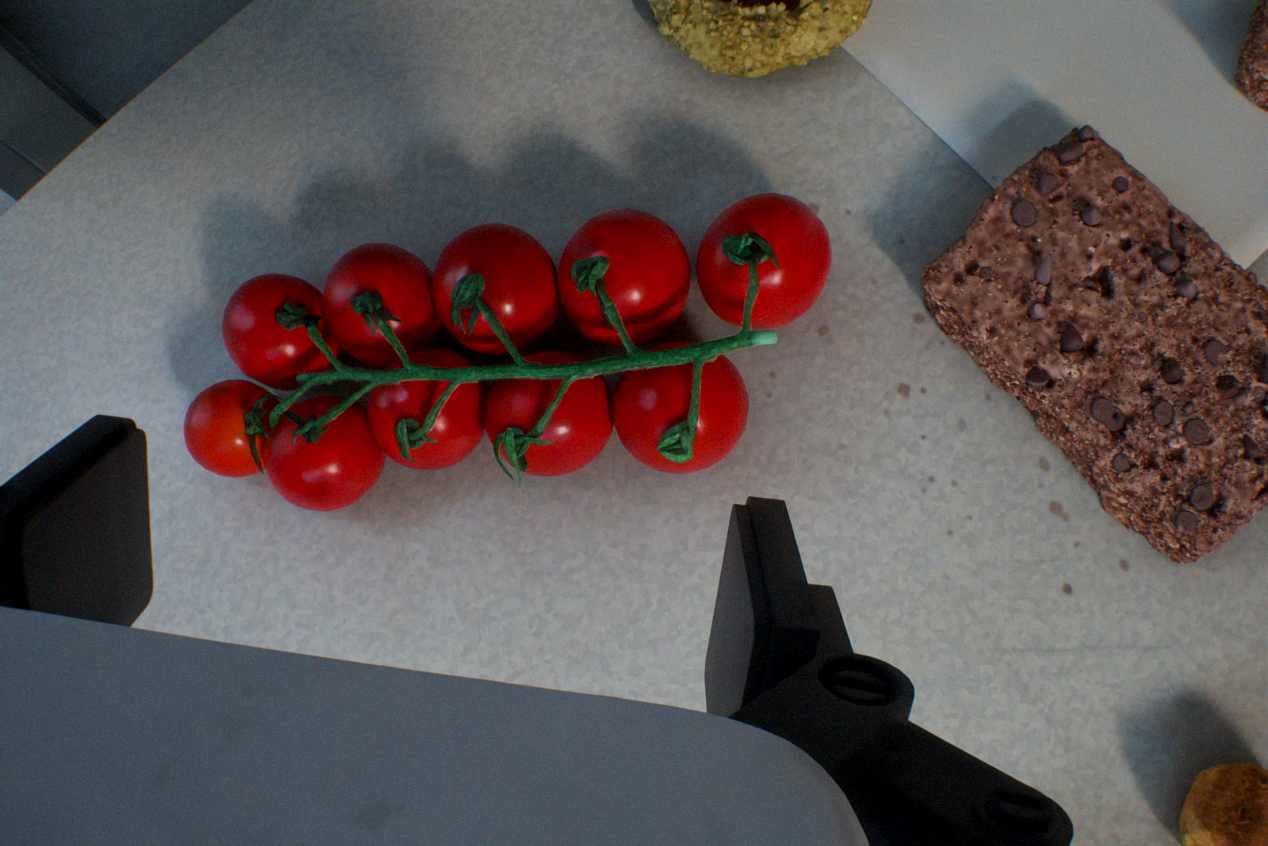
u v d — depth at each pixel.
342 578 0.276
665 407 0.244
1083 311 0.252
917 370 0.270
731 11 0.286
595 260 0.251
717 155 0.292
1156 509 0.240
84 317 0.307
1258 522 0.249
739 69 0.287
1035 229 0.258
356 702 0.088
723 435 0.249
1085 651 0.248
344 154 0.308
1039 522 0.257
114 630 0.093
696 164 0.292
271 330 0.264
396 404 0.254
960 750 0.115
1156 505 0.241
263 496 0.285
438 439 0.256
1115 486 0.248
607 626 0.264
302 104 0.315
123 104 0.449
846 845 0.081
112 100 0.450
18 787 0.067
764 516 0.150
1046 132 0.280
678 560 0.266
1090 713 0.244
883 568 0.259
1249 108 0.275
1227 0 0.284
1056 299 0.254
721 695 0.144
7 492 0.124
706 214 0.288
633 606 0.265
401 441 0.254
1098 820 0.237
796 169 0.288
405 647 0.269
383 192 0.303
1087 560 0.253
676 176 0.292
